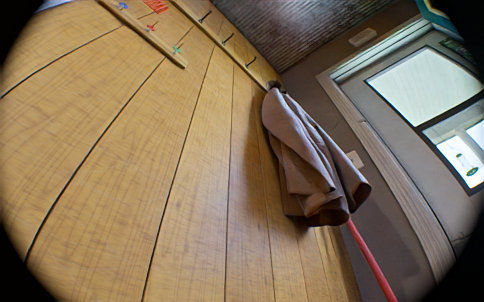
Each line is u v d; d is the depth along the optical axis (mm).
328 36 1807
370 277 676
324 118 1327
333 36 1806
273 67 2032
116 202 255
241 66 1059
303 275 473
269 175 628
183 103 495
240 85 905
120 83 373
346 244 805
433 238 607
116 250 223
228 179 462
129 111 355
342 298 546
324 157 615
